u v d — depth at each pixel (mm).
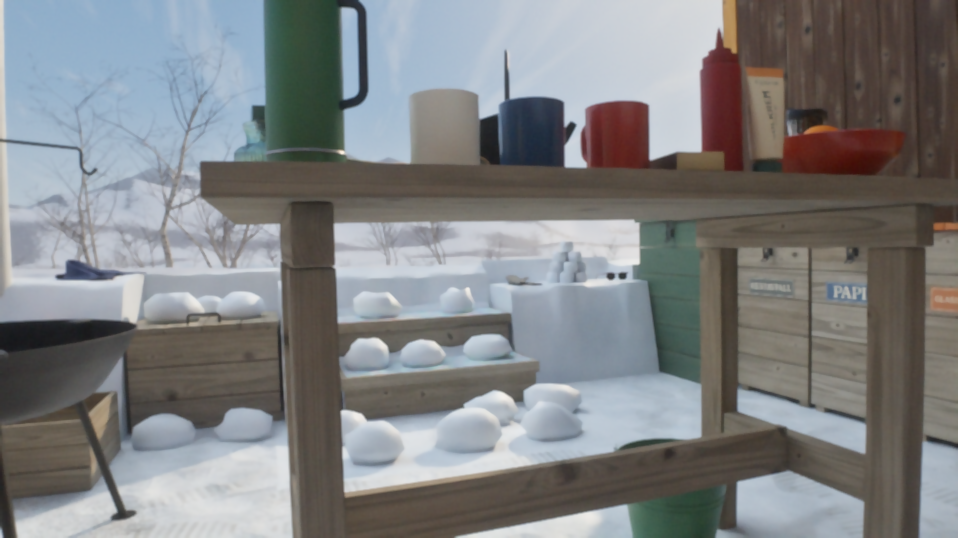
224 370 2236
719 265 1317
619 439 1995
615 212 997
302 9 619
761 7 3176
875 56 2577
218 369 2229
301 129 623
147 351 2148
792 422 2107
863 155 895
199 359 2207
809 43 2902
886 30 2520
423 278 2985
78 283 2176
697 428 2083
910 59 2428
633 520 1234
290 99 622
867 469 988
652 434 2038
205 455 1917
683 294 2818
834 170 922
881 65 2552
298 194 568
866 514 990
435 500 919
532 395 2331
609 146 729
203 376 2212
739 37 3341
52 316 2081
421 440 2040
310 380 629
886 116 2543
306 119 624
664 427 2110
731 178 732
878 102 2577
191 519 1449
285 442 2042
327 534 638
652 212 1025
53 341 1360
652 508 1180
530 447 1942
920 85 2394
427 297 2994
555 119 705
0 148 2051
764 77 817
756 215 1215
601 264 3405
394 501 898
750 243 1231
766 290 2438
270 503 1543
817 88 2872
